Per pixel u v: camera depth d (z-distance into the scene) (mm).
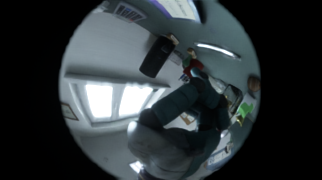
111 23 118
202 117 88
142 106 1030
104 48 185
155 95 939
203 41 100
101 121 557
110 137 809
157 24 141
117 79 334
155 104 69
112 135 890
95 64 195
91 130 369
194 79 87
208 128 68
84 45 83
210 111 85
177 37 173
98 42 141
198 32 83
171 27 126
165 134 57
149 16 101
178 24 96
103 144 520
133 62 351
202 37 89
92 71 199
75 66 86
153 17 103
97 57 184
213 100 68
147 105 1041
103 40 154
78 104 183
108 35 155
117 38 197
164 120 59
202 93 76
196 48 161
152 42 328
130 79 419
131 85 390
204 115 87
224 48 58
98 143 436
